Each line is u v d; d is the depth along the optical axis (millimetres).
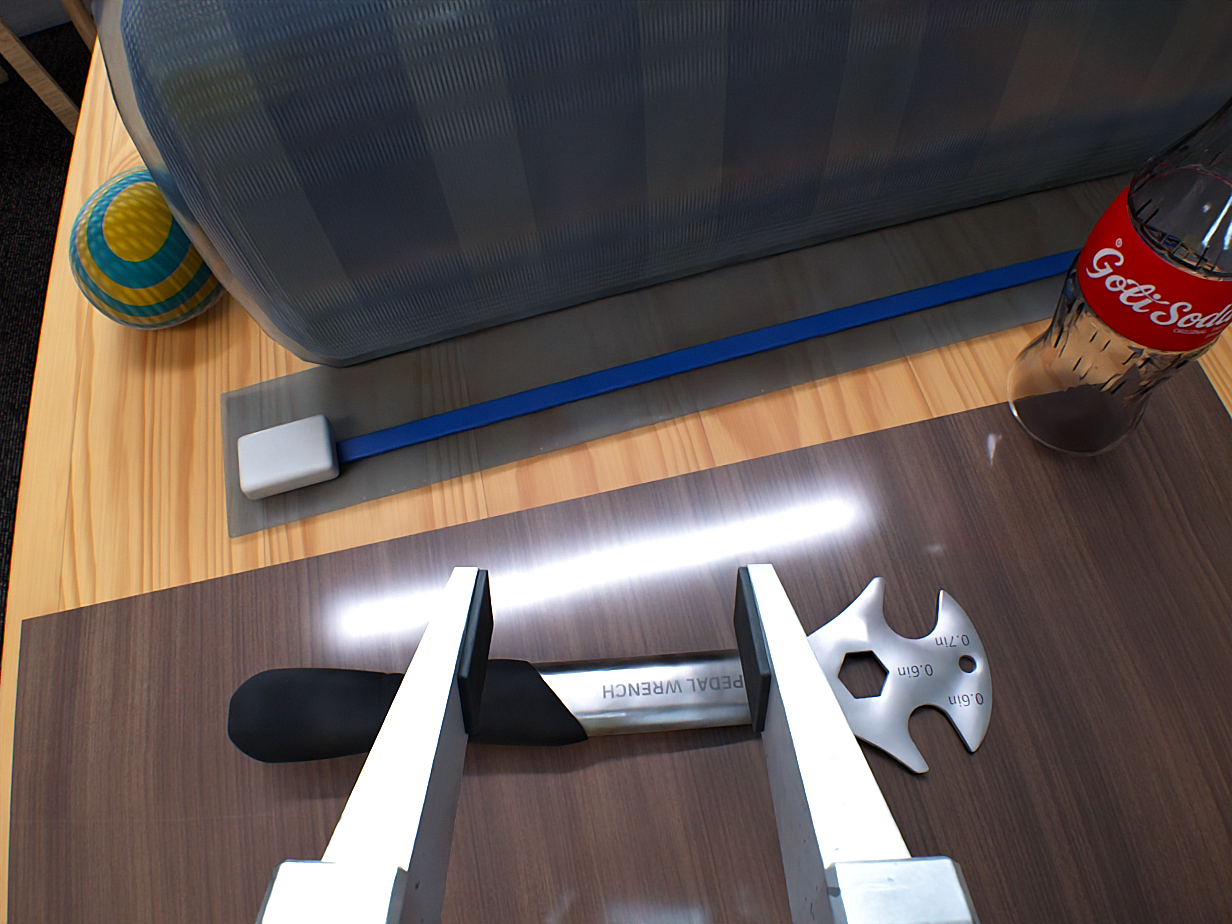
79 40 1975
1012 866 254
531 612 307
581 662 278
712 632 298
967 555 302
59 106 1524
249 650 310
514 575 314
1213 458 309
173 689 305
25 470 358
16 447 1421
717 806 272
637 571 311
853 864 106
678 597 305
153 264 340
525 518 324
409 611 311
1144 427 318
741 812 270
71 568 334
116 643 315
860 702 276
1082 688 276
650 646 298
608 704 270
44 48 1980
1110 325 250
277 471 324
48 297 405
